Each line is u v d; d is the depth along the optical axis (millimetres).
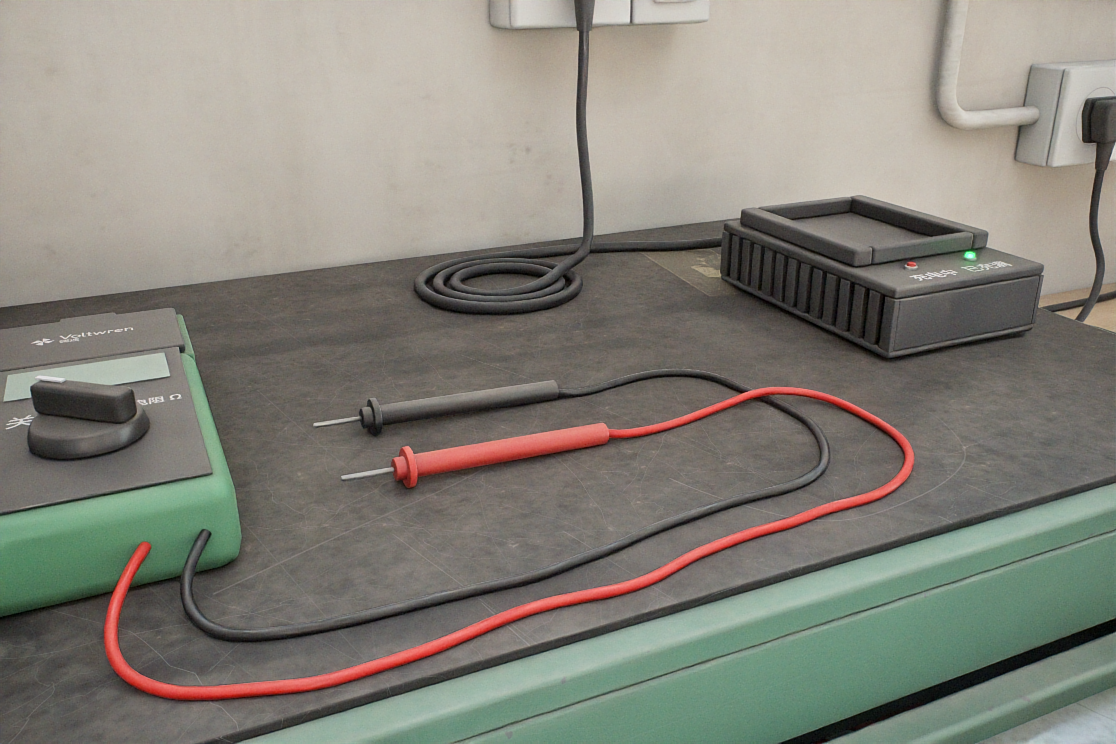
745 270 582
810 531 343
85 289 607
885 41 794
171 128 596
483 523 349
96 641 288
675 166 753
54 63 559
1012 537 347
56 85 563
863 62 792
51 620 298
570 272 614
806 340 518
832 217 604
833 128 802
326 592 310
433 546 335
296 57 612
